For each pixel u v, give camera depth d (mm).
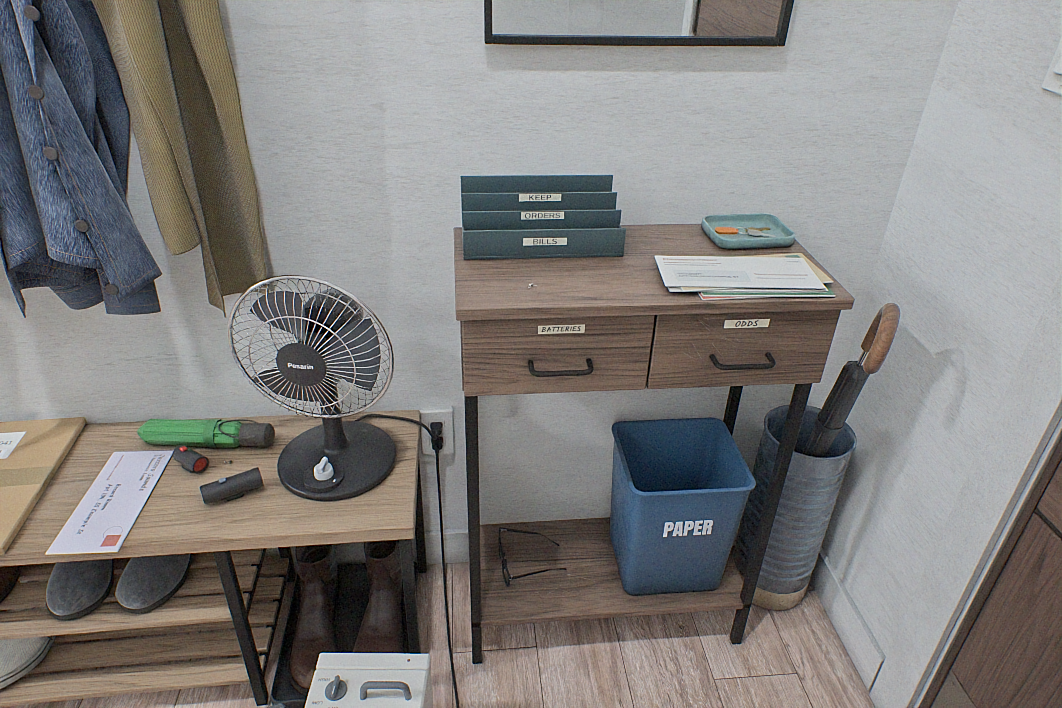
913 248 1322
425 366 1456
